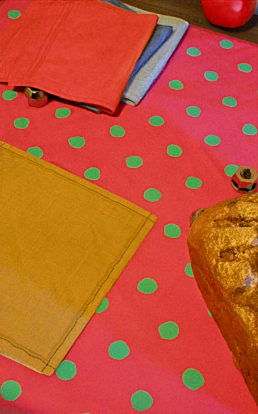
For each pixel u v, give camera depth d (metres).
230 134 0.612
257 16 0.733
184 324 0.484
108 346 0.470
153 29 0.657
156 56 0.654
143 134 0.604
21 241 0.517
